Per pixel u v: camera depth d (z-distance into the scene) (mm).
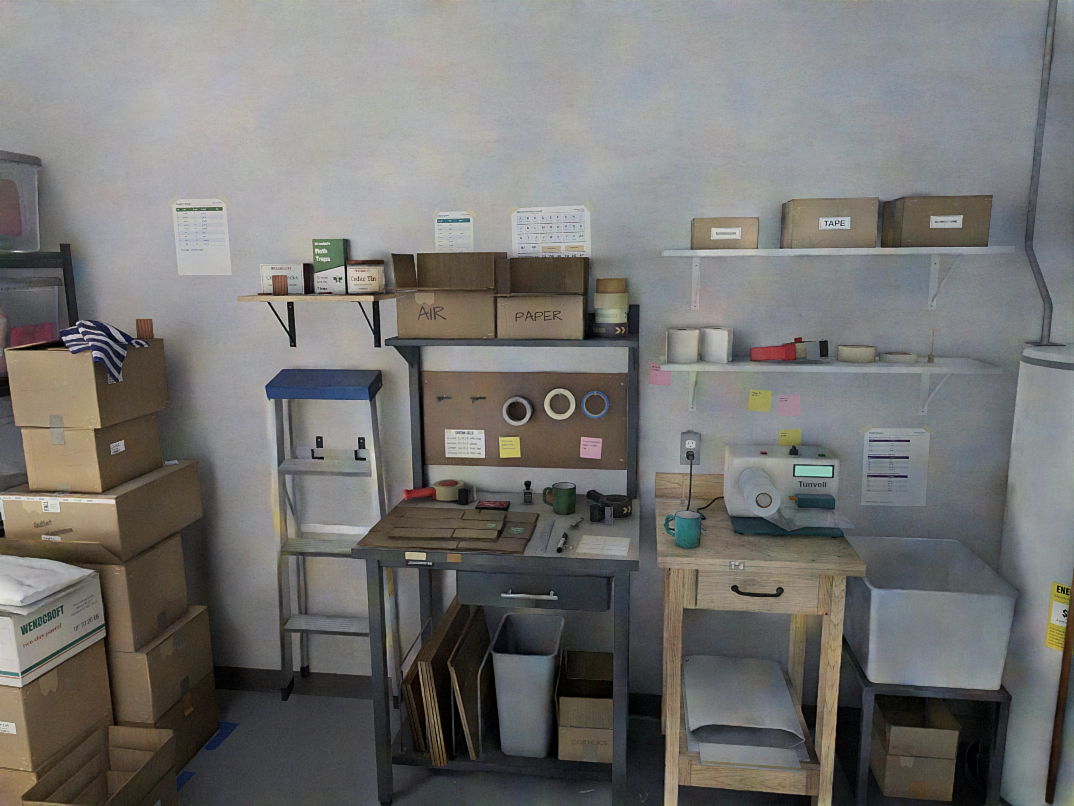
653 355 2724
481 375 2796
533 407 2791
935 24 2418
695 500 2753
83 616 2358
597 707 2471
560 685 2608
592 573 2263
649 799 2524
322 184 2773
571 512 2604
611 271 2691
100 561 2439
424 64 2649
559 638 2555
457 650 2559
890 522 2718
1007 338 2557
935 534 2705
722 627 2872
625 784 2598
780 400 2691
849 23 2450
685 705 2625
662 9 2517
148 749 2434
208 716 2852
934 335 2586
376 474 2770
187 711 2712
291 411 2864
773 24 2480
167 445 3045
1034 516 2260
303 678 3150
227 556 3099
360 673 3114
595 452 2790
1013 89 2422
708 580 2250
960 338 2576
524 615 2734
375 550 2300
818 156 2534
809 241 2349
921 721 2556
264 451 2993
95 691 2425
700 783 2382
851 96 2488
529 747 2529
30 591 2105
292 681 3050
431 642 2558
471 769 2519
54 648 2256
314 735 2884
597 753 2505
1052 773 2254
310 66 2703
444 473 2910
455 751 2570
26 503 2460
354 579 3041
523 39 2591
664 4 2513
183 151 2820
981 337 2567
